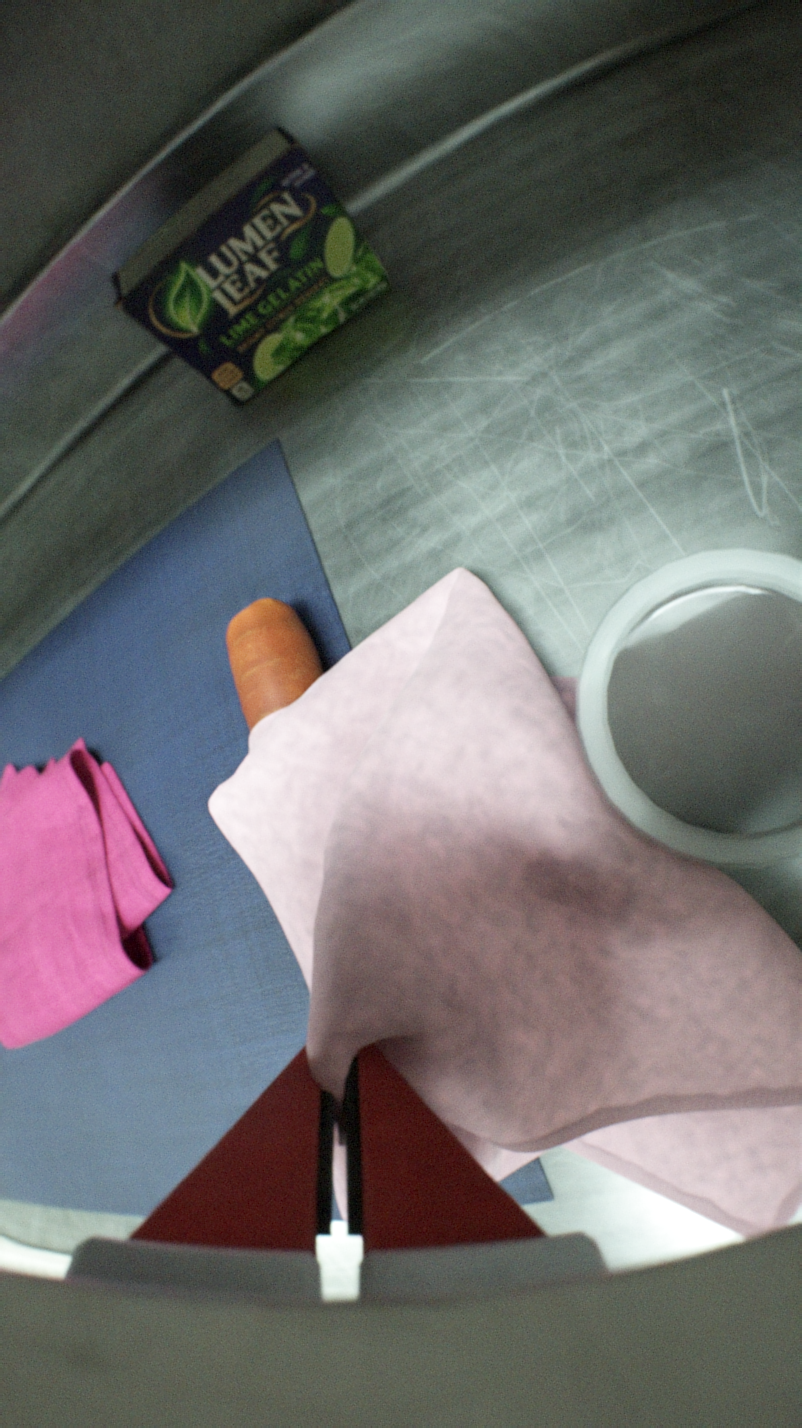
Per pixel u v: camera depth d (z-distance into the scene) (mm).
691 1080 104
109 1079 204
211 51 171
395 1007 90
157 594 235
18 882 222
